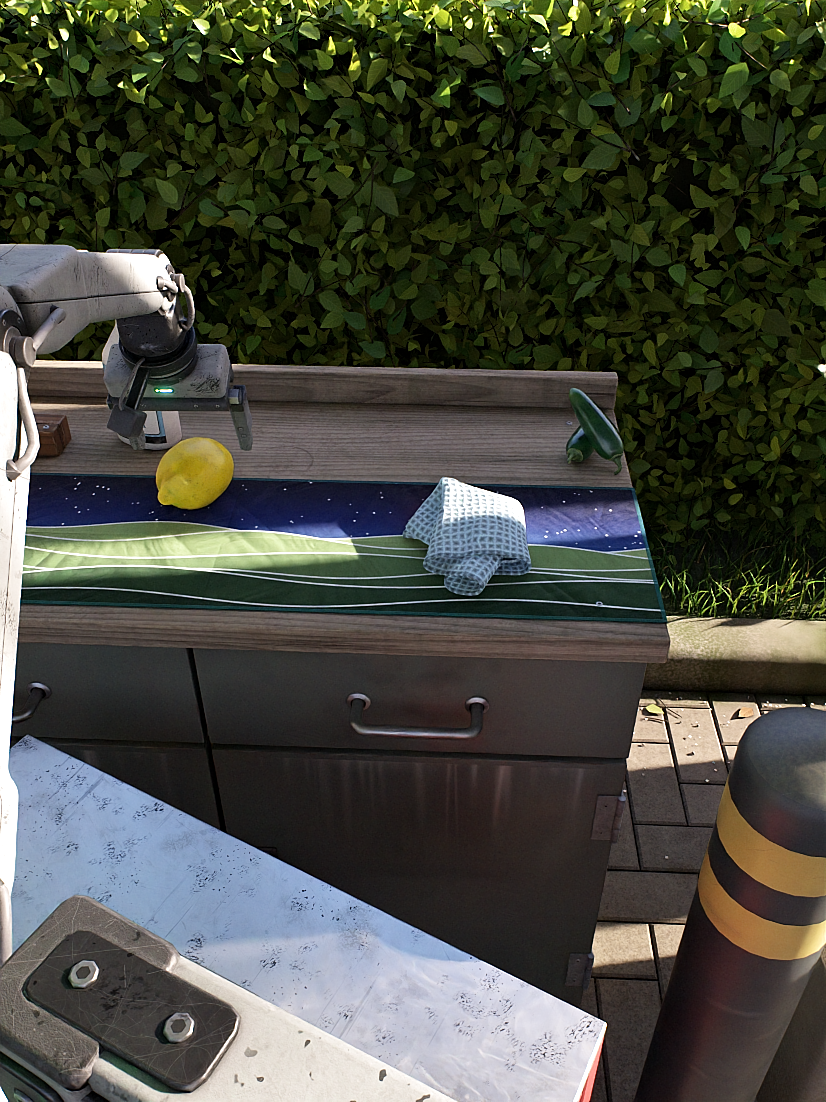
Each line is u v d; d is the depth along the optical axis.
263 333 2.082
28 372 0.523
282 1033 0.188
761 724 0.756
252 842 1.128
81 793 0.866
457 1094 0.658
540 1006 0.708
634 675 0.942
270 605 0.935
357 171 1.938
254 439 1.196
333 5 1.814
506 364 2.095
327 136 1.907
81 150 1.884
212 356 0.910
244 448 1.008
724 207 1.901
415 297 2.023
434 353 2.192
